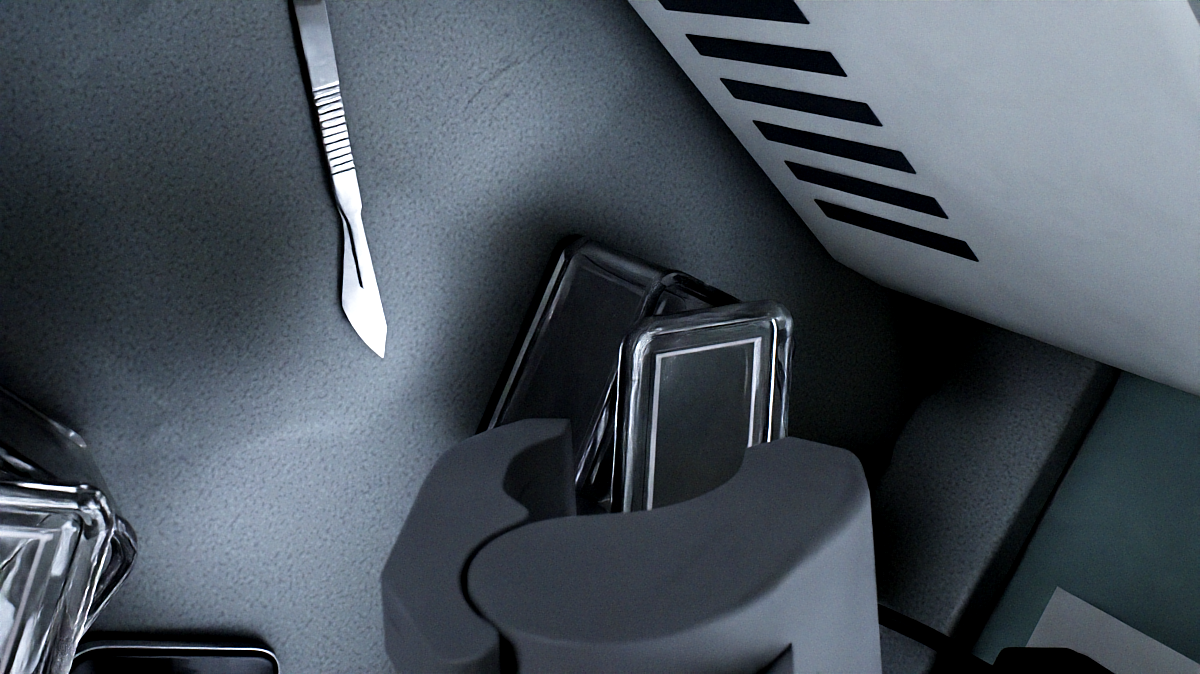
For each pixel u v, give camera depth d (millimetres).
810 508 204
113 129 310
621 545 194
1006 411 455
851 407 465
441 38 359
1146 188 255
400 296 357
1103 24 222
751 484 216
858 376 466
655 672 165
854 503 210
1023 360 466
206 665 323
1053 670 349
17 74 296
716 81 369
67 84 303
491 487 220
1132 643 360
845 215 381
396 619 181
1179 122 230
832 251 417
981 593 418
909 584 431
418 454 364
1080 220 284
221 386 330
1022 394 456
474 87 366
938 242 349
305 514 345
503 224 375
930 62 275
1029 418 447
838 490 214
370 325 350
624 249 401
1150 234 268
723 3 322
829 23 293
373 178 350
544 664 167
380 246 352
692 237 416
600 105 391
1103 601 401
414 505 215
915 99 293
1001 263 332
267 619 341
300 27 331
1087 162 263
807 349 450
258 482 337
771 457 237
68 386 308
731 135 423
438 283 364
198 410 326
